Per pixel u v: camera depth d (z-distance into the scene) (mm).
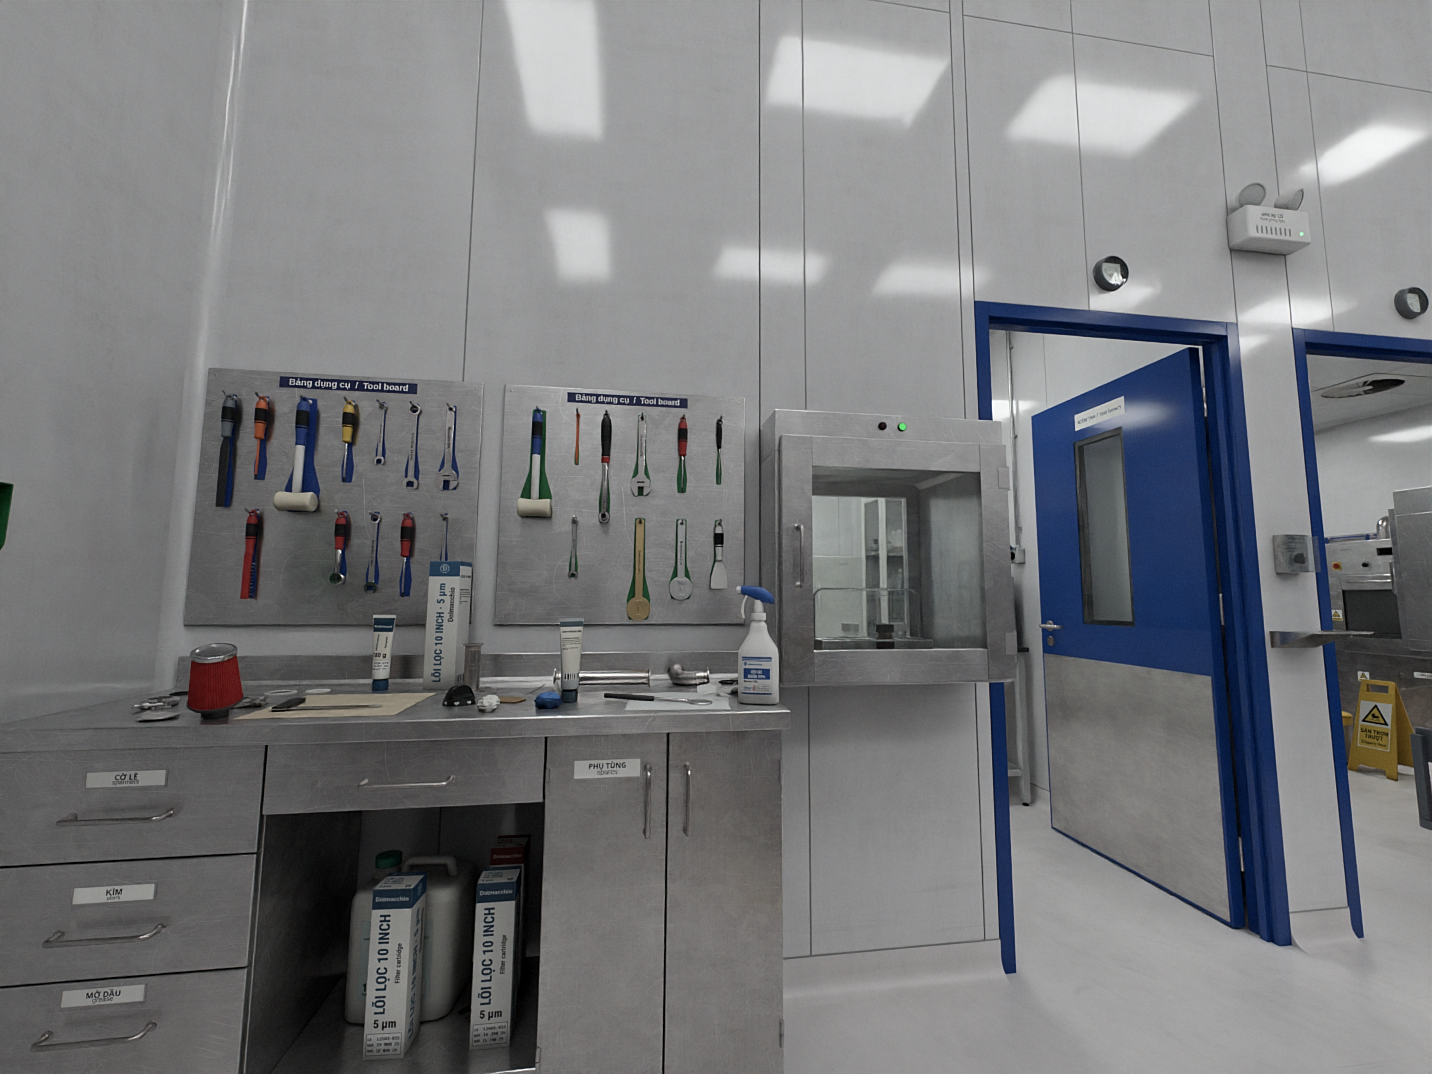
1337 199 2439
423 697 1468
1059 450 3083
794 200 2062
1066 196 2237
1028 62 2272
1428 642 2925
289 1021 1303
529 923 1703
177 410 1640
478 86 1931
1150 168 2310
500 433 1829
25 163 1216
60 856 1124
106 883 1131
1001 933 1910
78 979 1110
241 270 1762
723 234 2009
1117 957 1990
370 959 1287
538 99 1957
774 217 2044
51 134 1269
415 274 1838
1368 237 2444
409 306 1826
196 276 1699
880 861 1875
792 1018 1696
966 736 1961
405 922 1300
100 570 1410
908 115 2167
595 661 1786
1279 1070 1517
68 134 1307
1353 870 2130
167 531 1613
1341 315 2381
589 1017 1236
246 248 1770
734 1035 1276
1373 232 2451
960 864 1914
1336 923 2098
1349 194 2451
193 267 1687
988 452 1819
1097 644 2807
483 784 1250
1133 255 2256
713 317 1973
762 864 1321
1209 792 2255
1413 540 2989
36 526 1255
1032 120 2248
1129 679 2623
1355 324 2387
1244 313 2308
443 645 1607
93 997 1110
